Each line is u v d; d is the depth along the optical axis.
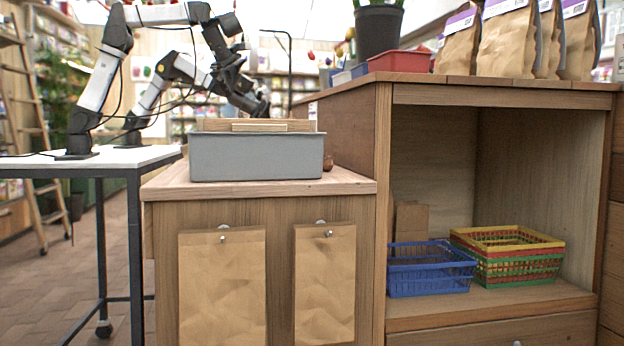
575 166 1.068
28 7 3.683
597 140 1.003
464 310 0.910
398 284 1.043
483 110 1.459
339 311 0.771
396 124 1.416
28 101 2.778
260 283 0.728
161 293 0.738
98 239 1.645
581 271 1.051
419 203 1.466
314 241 0.747
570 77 0.993
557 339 0.978
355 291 0.834
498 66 0.974
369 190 0.813
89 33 5.196
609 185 0.983
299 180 0.814
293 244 0.764
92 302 2.025
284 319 0.801
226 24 1.122
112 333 1.731
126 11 1.042
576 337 0.992
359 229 0.824
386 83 0.814
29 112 3.759
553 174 1.141
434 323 0.893
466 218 1.521
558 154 1.123
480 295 0.989
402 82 0.820
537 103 0.908
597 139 1.003
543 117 1.177
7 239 2.958
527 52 0.943
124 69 5.335
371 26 1.606
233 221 0.758
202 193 0.732
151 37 5.382
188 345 0.705
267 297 0.788
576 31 0.990
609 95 0.956
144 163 1.013
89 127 1.041
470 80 0.849
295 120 0.819
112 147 1.502
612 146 0.975
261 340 0.738
